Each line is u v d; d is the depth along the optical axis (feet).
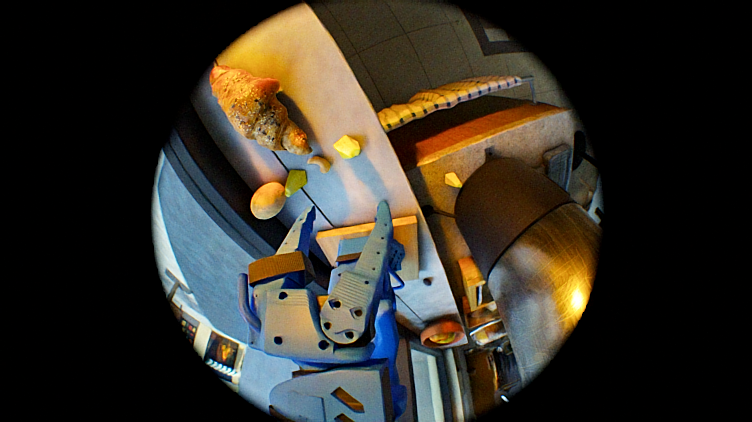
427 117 1.904
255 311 0.226
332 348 0.180
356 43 2.272
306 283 0.349
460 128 1.202
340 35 2.139
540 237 0.514
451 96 1.018
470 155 0.967
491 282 0.741
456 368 2.963
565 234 0.428
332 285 0.515
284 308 0.210
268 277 0.276
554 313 0.343
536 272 0.477
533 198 0.619
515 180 0.748
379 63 2.545
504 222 0.699
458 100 1.023
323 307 0.212
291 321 0.199
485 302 1.734
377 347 0.463
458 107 1.717
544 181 0.658
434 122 1.614
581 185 4.096
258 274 0.263
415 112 1.090
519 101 1.148
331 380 0.169
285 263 0.289
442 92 1.336
